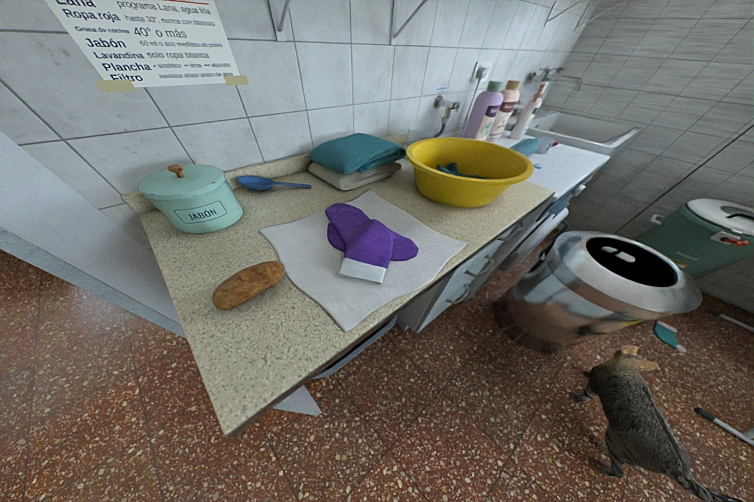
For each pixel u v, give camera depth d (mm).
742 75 998
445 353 1094
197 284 366
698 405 979
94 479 744
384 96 725
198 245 432
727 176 1161
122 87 387
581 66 1316
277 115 567
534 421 911
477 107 771
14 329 1087
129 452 794
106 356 1017
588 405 961
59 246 469
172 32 383
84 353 1023
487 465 810
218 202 433
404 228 498
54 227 446
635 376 809
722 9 955
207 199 414
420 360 1065
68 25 322
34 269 1349
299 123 613
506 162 615
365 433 860
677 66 1098
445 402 946
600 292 717
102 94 380
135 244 553
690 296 691
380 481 769
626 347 871
